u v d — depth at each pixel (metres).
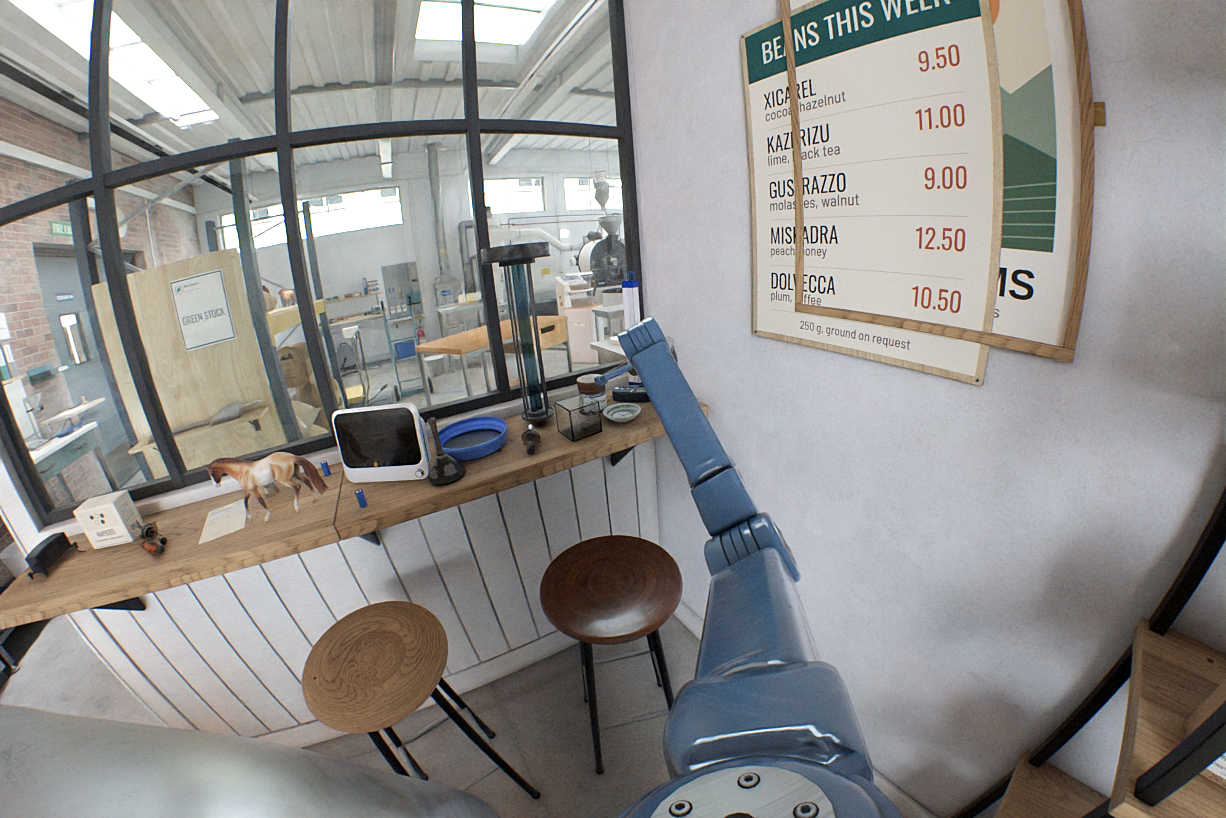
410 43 2.816
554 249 8.178
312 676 0.548
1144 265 0.267
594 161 8.112
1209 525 0.210
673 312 1.133
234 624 0.719
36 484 0.388
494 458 0.837
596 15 1.891
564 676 1.278
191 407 1.396
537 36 3.194
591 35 3.136
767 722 0.154
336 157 5.358
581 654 1.041
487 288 0.979
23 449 0.366
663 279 1.135
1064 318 0.367
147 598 0.567
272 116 3.264
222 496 0.665
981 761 0.496
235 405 1.516
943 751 0.578
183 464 0.650
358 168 5.699
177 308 1.270
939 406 0.564
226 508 0.621
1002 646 0.484
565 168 7.768
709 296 0.991
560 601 0.788
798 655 0.218
